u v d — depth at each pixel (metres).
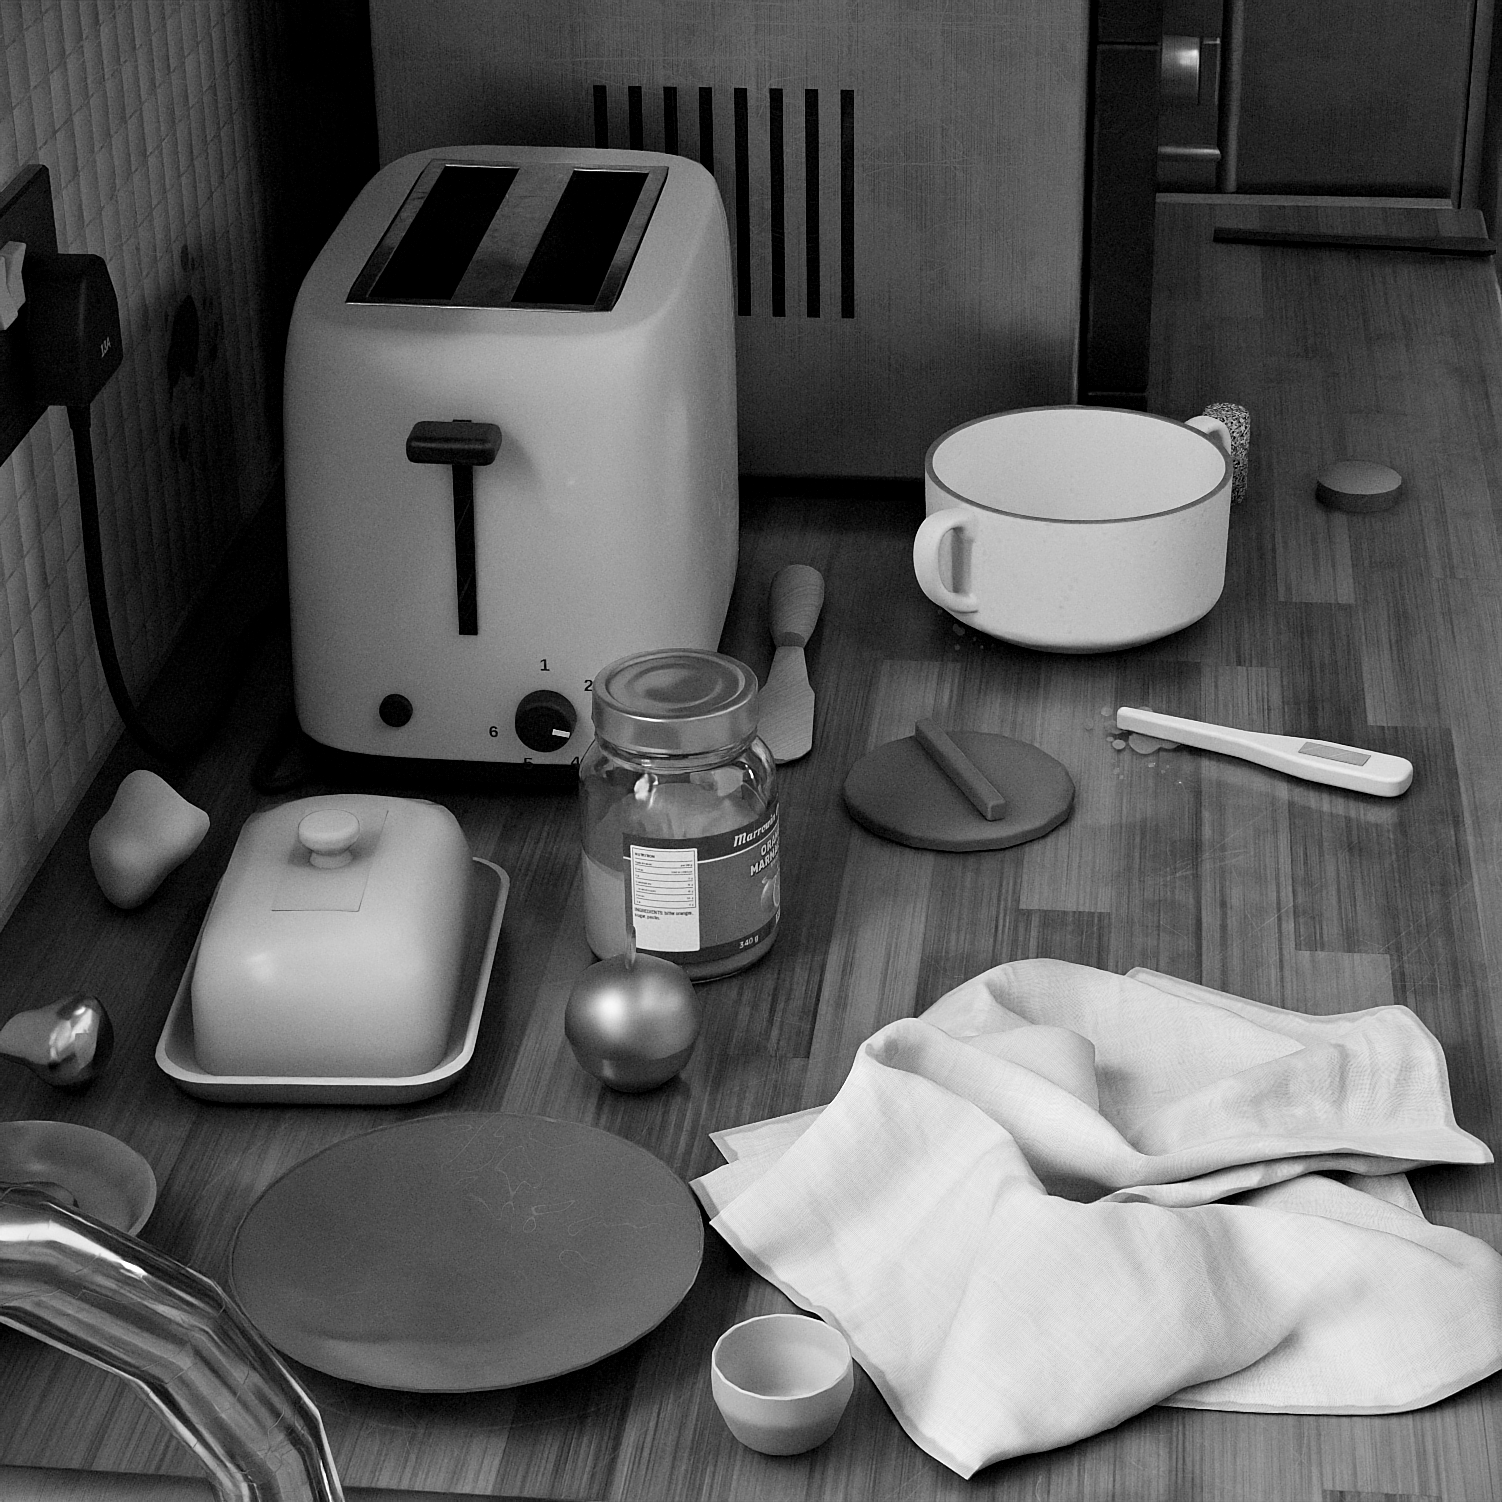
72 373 1.269
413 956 1.175
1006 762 1.378
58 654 1.355
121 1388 1.042
